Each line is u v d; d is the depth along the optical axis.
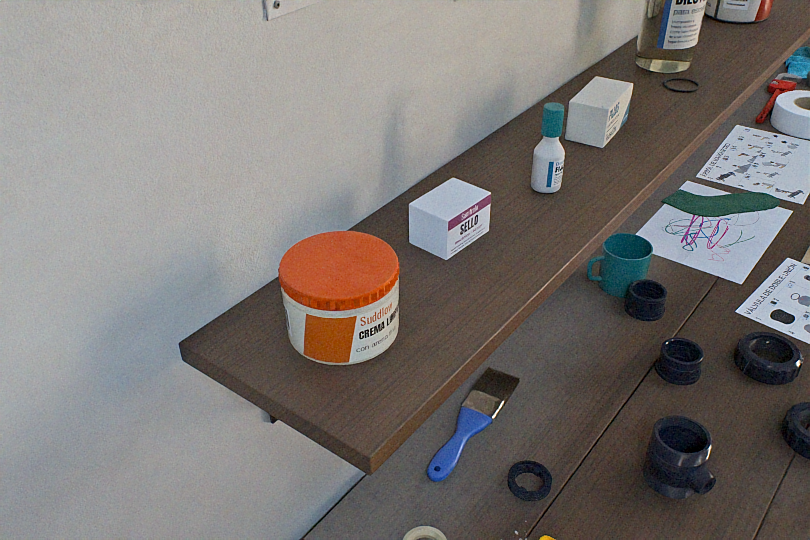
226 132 0.656
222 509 0.840
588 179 0.916
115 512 0.710
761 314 1.294
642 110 1.068
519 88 1.048
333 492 1.025
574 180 0.915
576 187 0.902
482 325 0.703
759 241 1.466
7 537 0.623
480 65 0.947
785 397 1.141
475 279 0.760
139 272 0.634
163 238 0.641
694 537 0.953
